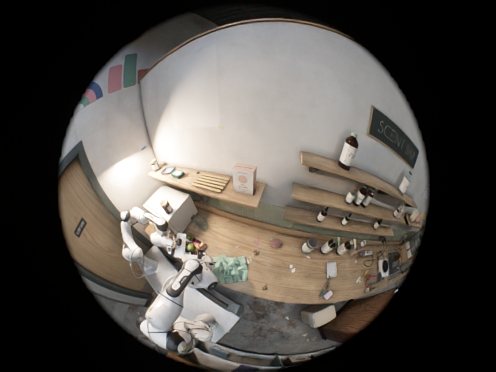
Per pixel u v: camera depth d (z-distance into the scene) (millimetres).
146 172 937
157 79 419
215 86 431
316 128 415
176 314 184
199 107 536
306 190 590
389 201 355
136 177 826
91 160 298
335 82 228
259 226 1033
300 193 575
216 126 591
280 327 663
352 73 141
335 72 192
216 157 736
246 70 339
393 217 308
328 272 616
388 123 160
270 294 582
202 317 422
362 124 277
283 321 741
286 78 316
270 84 361
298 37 127
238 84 400
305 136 462
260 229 1032
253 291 613
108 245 488
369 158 344
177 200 957
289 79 315
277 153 576
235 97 451
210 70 366
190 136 693
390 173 283
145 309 587
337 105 297
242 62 311
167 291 246
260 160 640
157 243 597
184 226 999
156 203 925
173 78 416
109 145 450
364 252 577
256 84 379
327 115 352
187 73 388
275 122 477
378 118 193
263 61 286
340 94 254
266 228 1016
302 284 602
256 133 547
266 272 726
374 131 247
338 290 453
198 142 705
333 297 422
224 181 723
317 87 288
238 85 404
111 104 293
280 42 182
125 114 488
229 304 945
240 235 992
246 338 554
